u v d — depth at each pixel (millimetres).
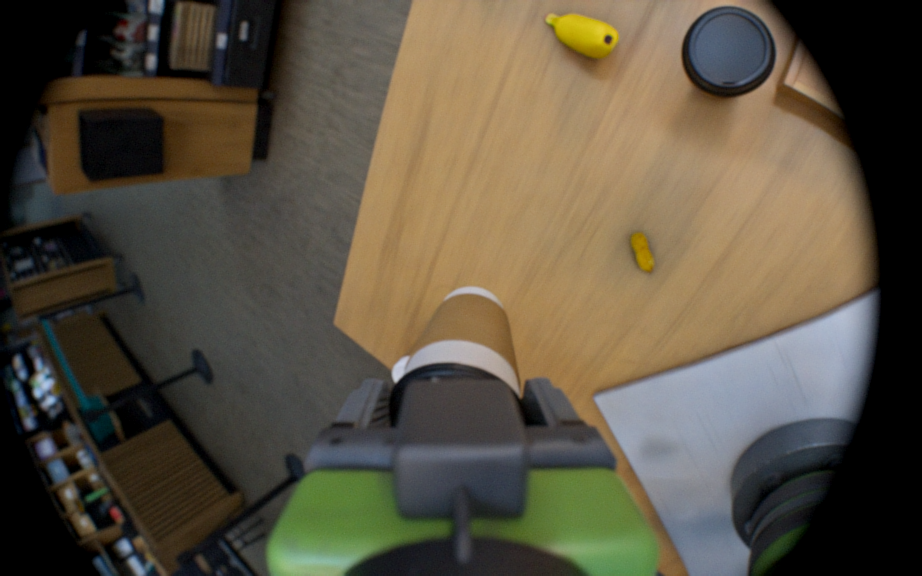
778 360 336
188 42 1243
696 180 347
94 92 1095
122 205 3249
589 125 386
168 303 3190
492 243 488
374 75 1380
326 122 1575
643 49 337
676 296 387
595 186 401
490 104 437
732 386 367
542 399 160
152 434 3696
